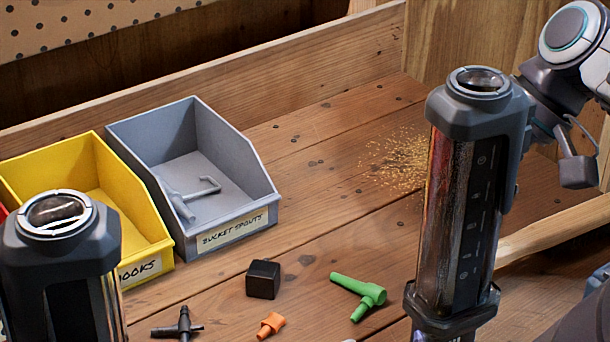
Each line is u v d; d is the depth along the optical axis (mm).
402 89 1185
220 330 835
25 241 409
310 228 954
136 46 1082
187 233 884
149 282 887
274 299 868
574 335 249
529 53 1564
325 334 831
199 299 868
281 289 879
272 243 934
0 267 414
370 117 1130
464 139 507
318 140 1089
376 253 922
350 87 1188
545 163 1049
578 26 731
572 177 723
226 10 1135
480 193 544
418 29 1365
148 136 1011
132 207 936
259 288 861
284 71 1104
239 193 996
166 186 980
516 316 849
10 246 409
